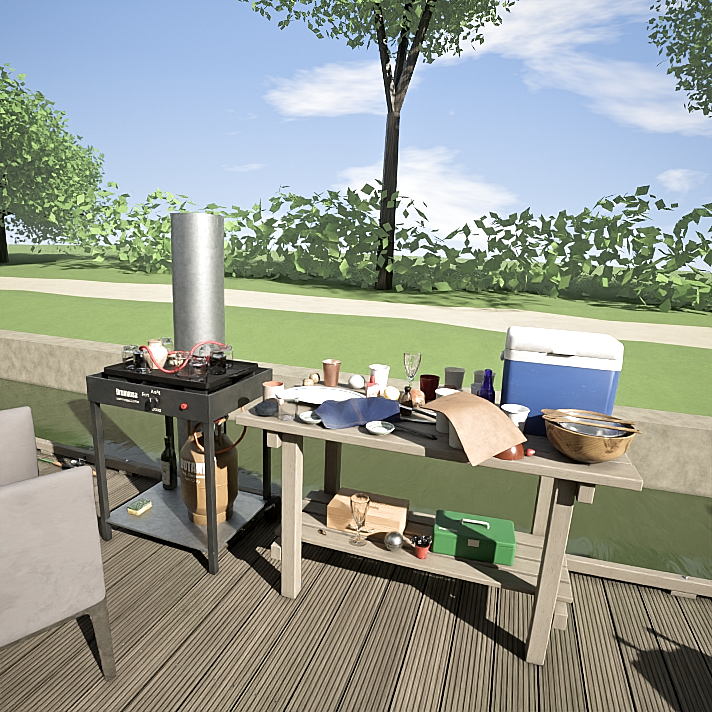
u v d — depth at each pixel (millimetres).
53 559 1186
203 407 1749
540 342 1518
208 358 2017
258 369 2210
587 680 1451
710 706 1342
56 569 1196
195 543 1925
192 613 1682
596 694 1398
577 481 1320
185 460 1992
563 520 1398
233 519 2121
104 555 1976
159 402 1813
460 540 1691
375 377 1992
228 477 2045
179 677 1410
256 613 1703
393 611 1746
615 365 1457
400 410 1728
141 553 2008
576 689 1417
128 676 1397
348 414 1637
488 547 1669
